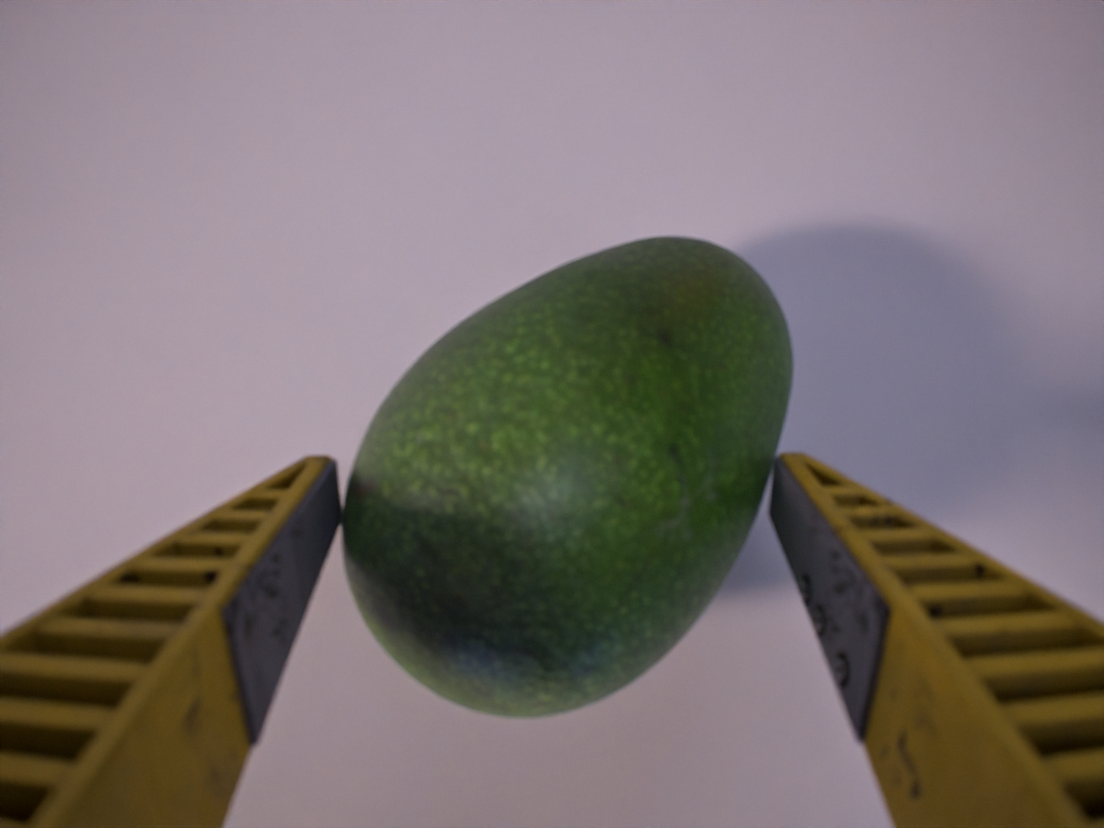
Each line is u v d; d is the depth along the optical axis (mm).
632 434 127
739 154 199
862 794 197
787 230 199
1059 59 206
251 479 189
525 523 122
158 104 190
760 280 162
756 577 197
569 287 143
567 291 142
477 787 191
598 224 196
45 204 187
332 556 190
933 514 200
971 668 81
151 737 76
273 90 192
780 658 197
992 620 90
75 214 188
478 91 195
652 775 194
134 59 190
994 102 204
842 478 134
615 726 194
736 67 199
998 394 202
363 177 193
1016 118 204
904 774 89
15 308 186
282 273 191
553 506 123
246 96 191
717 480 134
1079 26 207
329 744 189
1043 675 80
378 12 194
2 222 186
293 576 121
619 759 193
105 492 187
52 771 66
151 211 189
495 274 194
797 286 199
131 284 188
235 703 99
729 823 195
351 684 190
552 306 139
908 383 200
